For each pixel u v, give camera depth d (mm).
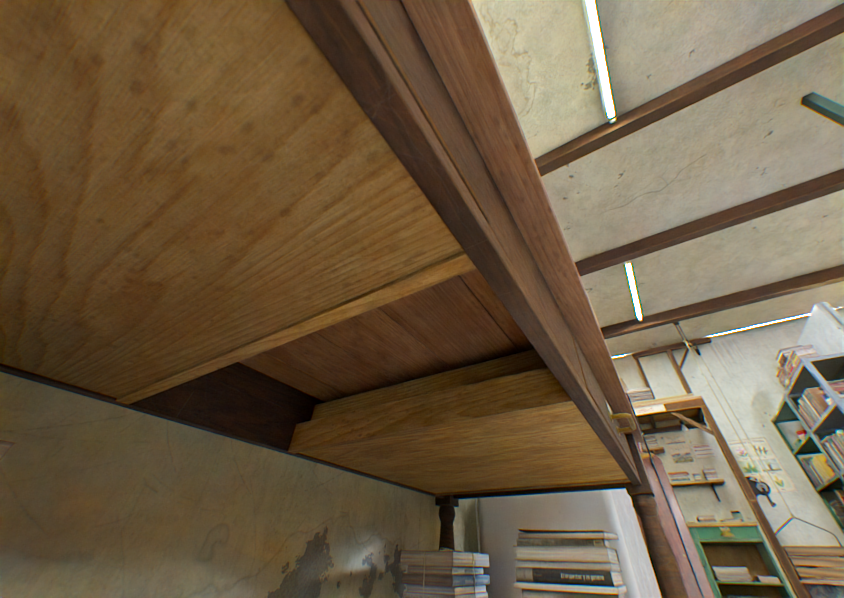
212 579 592
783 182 2905
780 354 3195
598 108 2475
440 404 579
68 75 166
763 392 4154
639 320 4387
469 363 673
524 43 2179
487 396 539
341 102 173
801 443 3373
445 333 588
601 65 2182
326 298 302
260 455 735
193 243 253
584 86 2364
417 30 254
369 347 633
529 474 858
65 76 166
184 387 592
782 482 3635
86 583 469
